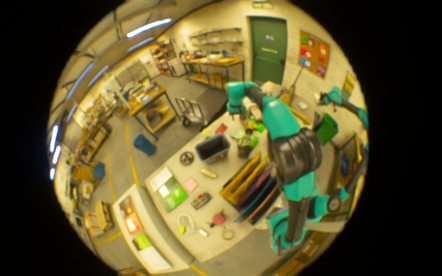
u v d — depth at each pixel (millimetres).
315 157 108
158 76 5400
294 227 134
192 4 765
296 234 122
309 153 115
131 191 561
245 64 1884
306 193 119
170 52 3676
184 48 2838
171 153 1767
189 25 1662
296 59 854
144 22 1434
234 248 747
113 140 2598
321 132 1031
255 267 412
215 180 619
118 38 1287
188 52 2770
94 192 1521
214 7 762
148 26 1165
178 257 273
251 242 748
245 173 459
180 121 2182
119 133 2696
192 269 545
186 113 1734
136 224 398
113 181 1656
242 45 1483
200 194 585
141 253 239
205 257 320
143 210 472
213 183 610
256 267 405
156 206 571
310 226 173
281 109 183
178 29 2011
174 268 205
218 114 2059
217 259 663
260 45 1284
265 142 684
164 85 3843
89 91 2334
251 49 1496
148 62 4311
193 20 1410
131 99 1704
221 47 1905
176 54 3519
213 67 2770
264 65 1645
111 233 793
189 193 600
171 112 2089
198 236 425
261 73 1883
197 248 370
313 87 924
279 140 170
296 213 138
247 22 877
